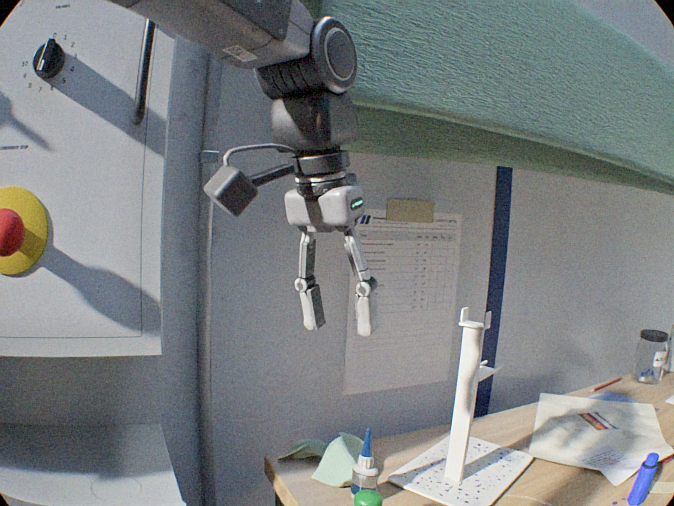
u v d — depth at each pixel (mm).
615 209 1046
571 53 757
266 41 284
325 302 759
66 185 399
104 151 410
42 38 363
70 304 413
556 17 747
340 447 616
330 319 766
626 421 767
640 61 895
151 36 378
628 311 1124
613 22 1001
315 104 337
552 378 1016
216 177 318
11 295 386
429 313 843
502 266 901
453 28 636
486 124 668
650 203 1121
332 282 759
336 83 337
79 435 588
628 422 761
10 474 434
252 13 265
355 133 369
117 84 405
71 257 409
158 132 429
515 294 928
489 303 898
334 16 559
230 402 714
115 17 392
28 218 385
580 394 921
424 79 618
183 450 691
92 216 413
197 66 632
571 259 990
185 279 665
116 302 432
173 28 264
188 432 691
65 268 407
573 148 760
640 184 1052
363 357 798
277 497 663
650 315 1186
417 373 849
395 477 610
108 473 511
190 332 676
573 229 982
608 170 985
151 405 659
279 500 655
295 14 300
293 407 758
